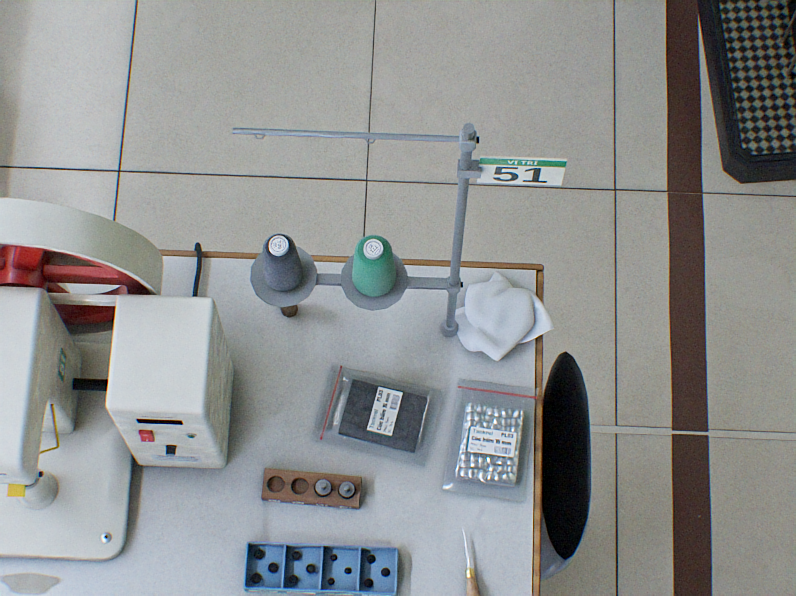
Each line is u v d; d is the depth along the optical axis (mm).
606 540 3201
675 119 3499
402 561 2433
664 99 3515
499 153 3474
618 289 3373
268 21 3577
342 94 3519
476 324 2526
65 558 2423
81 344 2521
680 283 3377
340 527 2449
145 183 3450
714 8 3495
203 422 2241
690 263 3391
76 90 3522
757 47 3464
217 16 3581
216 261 2589
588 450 2659
